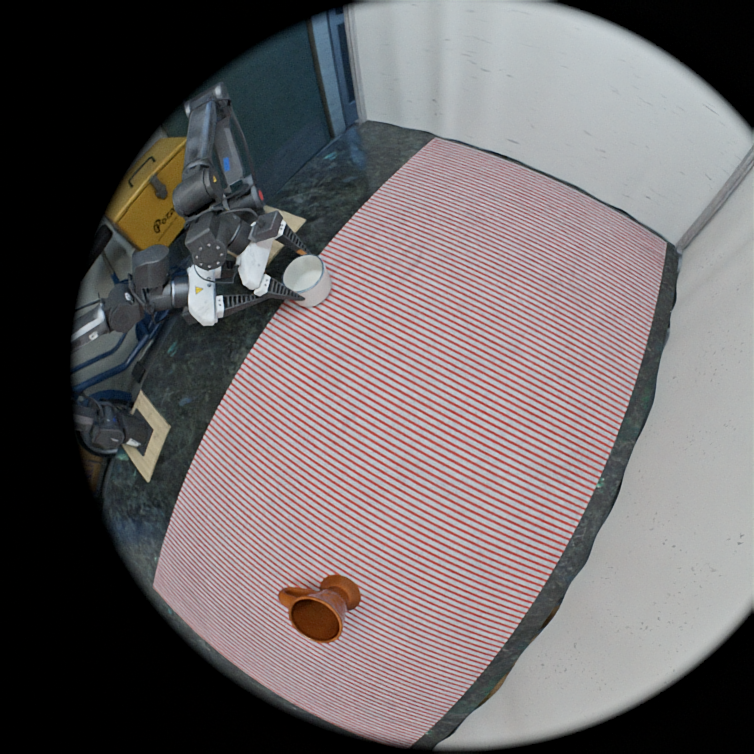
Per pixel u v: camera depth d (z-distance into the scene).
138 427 0.516
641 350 0.667
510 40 0.470
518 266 0.710
